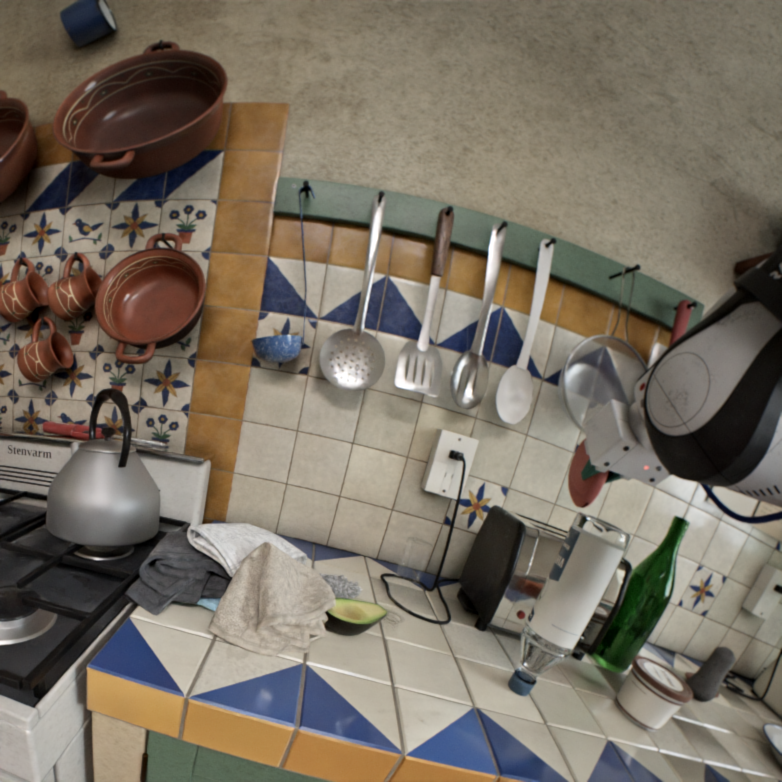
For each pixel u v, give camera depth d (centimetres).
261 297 63.5
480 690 44.3
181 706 39.8
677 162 25.8
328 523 79.4
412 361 56.6
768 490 12.5
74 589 58.2
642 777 31.5
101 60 44.9
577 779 31.8
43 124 54.1
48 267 69.9
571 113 29.5
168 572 53.2
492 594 54.8
